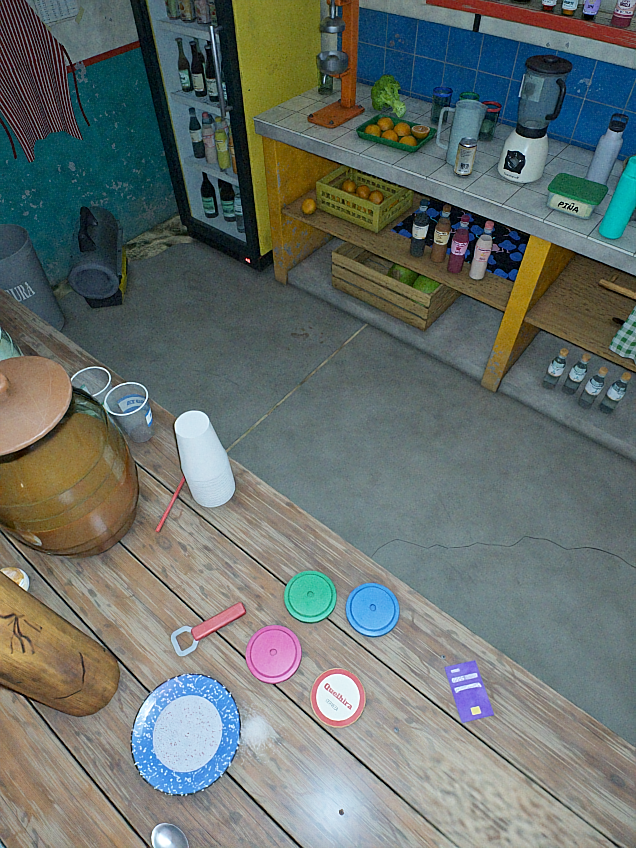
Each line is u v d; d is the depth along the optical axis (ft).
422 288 8.320
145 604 3.060
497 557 6.300
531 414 7.620
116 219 9.372
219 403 7.852
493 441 7.340
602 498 6.755
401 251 7.588
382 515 6.675
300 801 2.461
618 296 6.918
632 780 2.471
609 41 5.085
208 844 2.361
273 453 7.285
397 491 6.883
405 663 2.838
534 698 2.714
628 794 2.437
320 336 8.690
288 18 7.168
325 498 6.840
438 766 2.538
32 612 2.024
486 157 6.433
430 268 7.332
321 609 2.982
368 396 7.882
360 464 7.150
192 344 8.633
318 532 3.324
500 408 7.698
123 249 9.600
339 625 2.972
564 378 7.686
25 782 2.514
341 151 6.700
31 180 8.371
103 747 2.610
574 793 2.449
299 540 3.293
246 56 6.965
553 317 6.677
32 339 4.465
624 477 6.940
